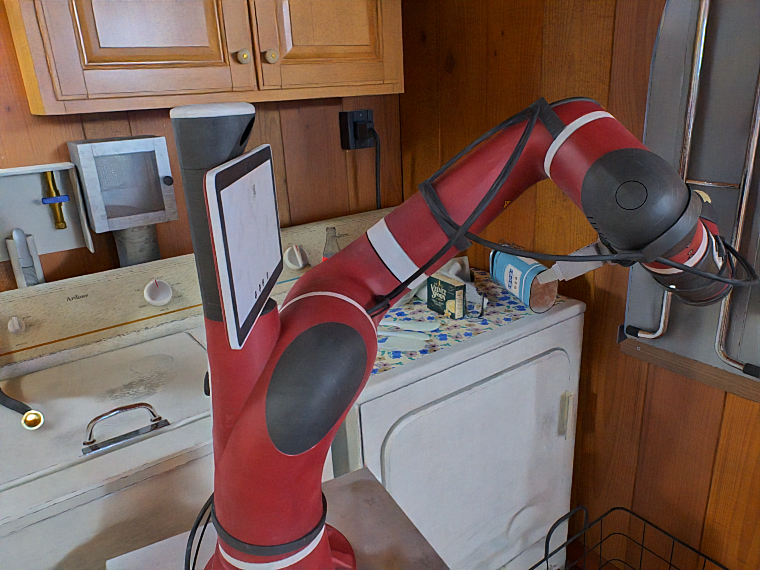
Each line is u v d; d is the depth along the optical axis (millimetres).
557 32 1417
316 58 1436
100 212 1375
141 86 1211
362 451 1135
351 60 1486
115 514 902
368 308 726
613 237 660
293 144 1792
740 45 1051
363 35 1486
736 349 1178
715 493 1361
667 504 1477
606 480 1624
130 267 1410
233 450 635
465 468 1323
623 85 1311
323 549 729
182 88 1259
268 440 606
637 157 638
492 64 1609
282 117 1749
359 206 1994
